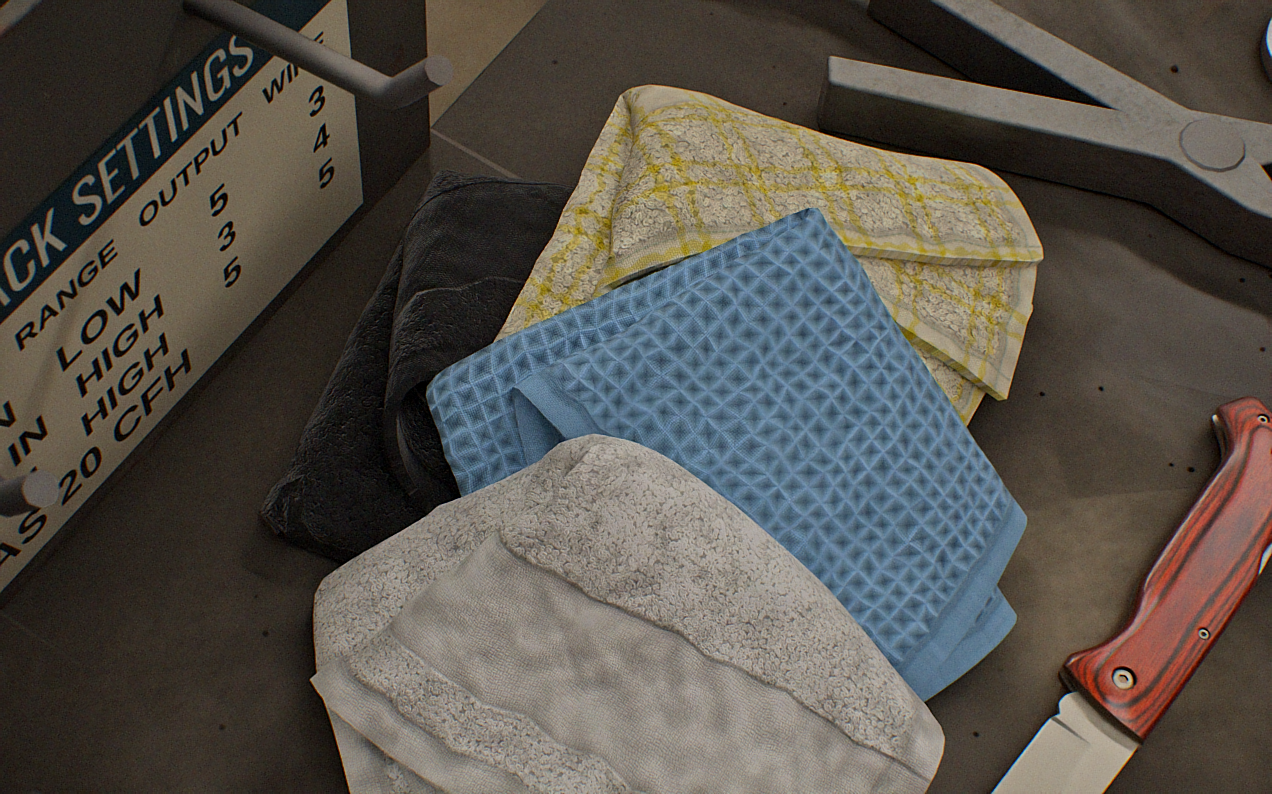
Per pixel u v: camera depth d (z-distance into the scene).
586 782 0.533
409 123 0.671
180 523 0.610
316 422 0.612
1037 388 0.659
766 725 0.540
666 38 0.731
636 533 0.529
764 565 0.541
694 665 0.536
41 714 0.574
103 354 0.565
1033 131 0.686
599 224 0.616
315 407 0.620
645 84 0.719
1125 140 0.684
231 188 0.583
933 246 0.639
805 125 0.713
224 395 0.636
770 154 0.634
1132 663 0.589
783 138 0.643
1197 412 0.658
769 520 0.575
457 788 0.534
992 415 0.652
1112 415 0.655
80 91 0.490
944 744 0.588
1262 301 0.685
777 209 0.619
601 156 0.640
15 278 0.506
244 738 0.574
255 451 0.626
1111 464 0.645
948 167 0.673
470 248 0.621
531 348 0.581
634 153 0.619
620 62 0.723
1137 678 0.587
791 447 0.577
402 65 0.643
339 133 0.627
